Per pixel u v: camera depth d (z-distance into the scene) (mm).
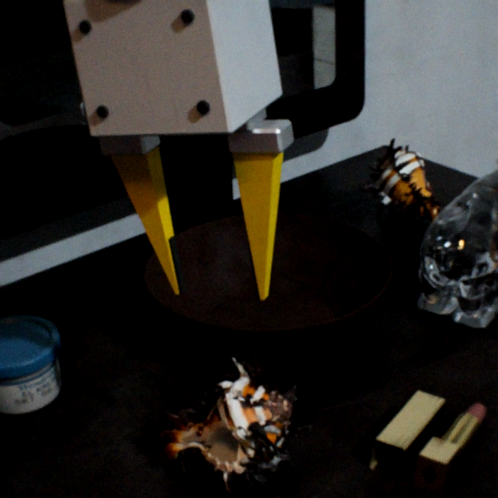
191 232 730
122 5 399
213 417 513
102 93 423
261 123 433
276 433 500
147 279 661
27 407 600
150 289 647
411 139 1077
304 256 741
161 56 402
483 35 1105
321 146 982
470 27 1083
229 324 694
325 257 733
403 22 1003
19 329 623
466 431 544
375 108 1019
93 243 832
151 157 461
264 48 432
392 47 1004
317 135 973
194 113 408
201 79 399
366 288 687
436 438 535
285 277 740
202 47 392
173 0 388
